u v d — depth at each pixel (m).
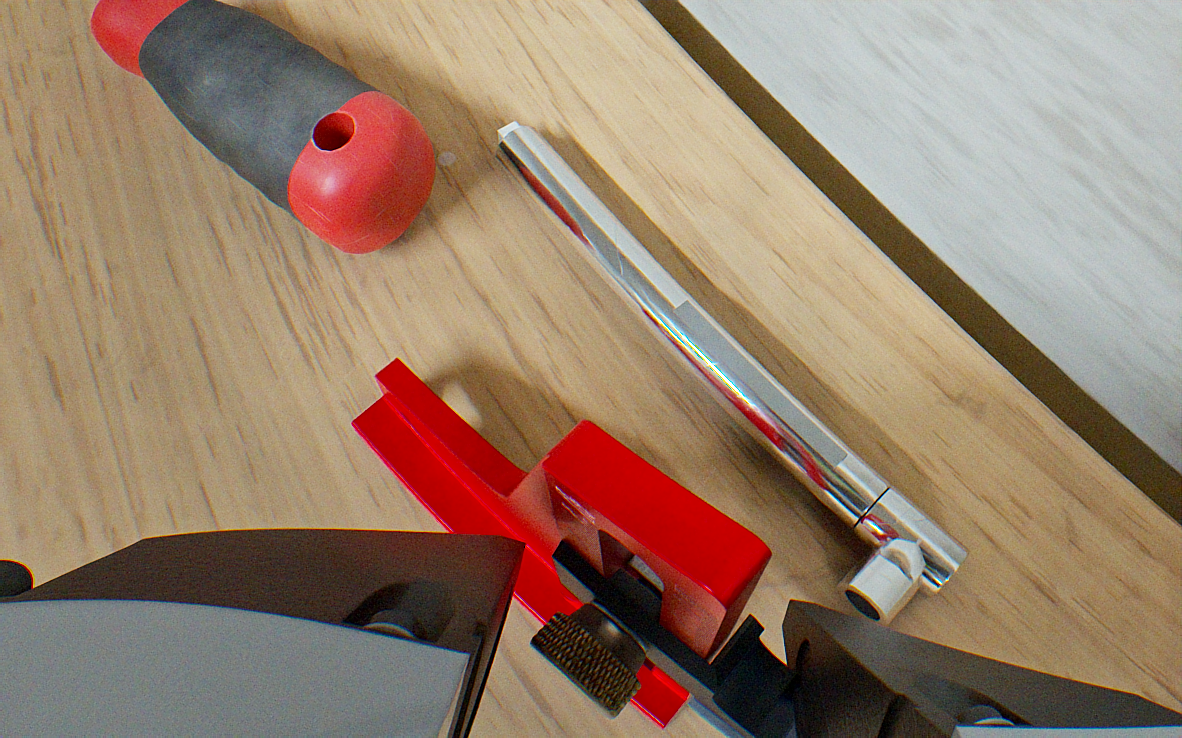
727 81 0.290
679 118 0.218
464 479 0.128
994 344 0.244
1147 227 0.193
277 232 0.155
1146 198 0.190
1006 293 0.233
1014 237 0.223
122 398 0.121
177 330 0.132
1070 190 0.204
